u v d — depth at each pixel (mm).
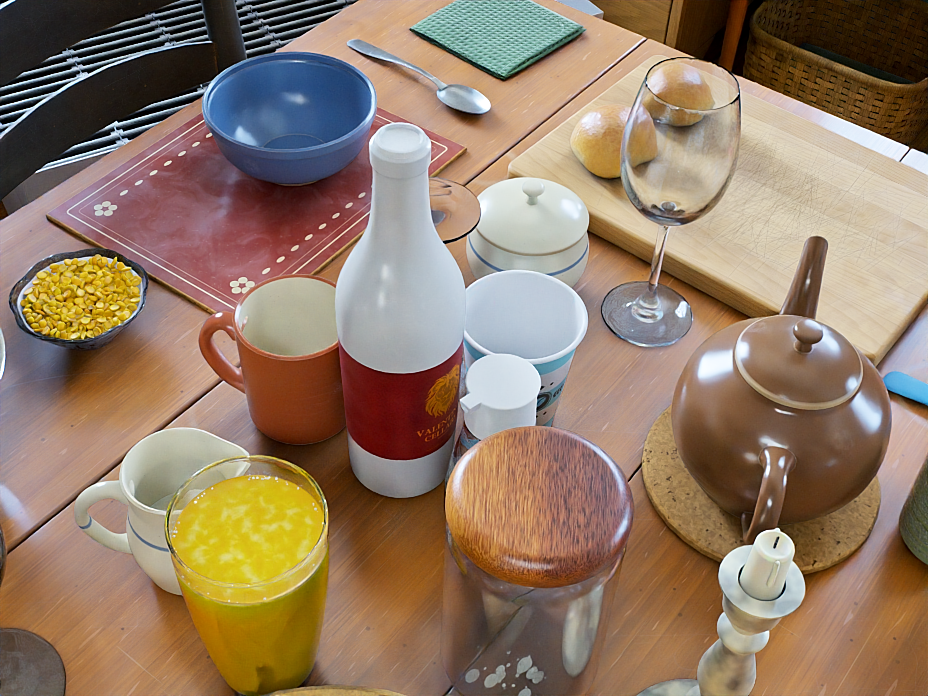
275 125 1131
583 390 944
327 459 888
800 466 776
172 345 960
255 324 887
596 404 934
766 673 782
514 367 766
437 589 816
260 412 879
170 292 1001
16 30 1136
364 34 1277
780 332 803
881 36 2535
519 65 1237
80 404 915
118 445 890
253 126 1122
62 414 908
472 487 654
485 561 631
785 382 777
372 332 744
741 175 1099
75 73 1887
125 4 1222
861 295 996
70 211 1060
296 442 890
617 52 1269
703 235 1040
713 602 817
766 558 578
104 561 821
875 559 846
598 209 1059
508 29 1282
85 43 1941
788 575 607
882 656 794
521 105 1198
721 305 1014
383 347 749
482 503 647
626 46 1277
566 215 956
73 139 1242
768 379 781
